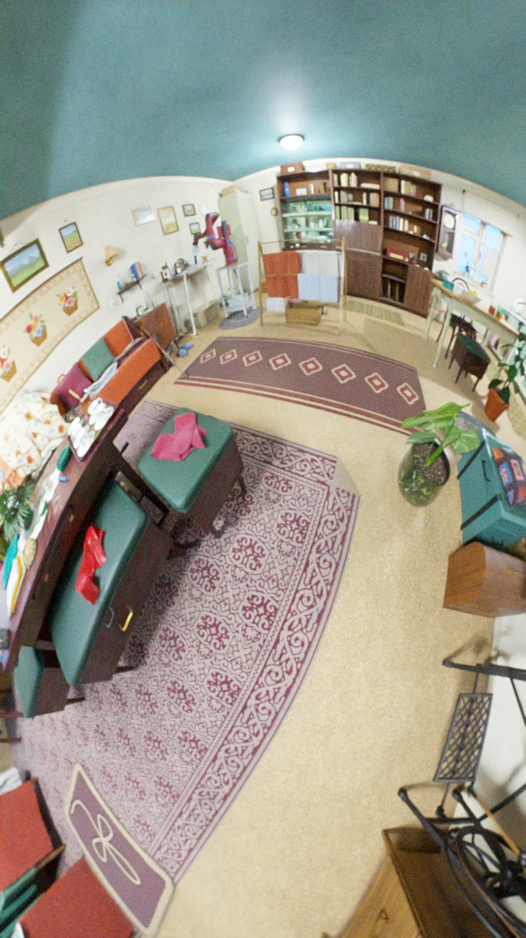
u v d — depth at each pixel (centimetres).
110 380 136.6
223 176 165.9
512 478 35.1
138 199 102.7
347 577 73.8
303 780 22.8
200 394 161.9
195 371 186.5
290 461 110.5
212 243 175.2
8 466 53.1
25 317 57.7
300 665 56.4
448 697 25.3
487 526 43.7
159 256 176.6
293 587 75.6
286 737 37.5
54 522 38.8
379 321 206.7
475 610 37.7
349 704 41.9
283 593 74.9
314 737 35.7
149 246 155.6
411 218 135.1
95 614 38.0
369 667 49.3
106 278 126.8
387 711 34.4
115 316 159.8
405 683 39.1
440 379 132.4
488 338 163.8
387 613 60.3
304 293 181.6
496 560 32.1
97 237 90.2
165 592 79.3
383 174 100.7
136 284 167.3
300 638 63.1
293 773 25.7
